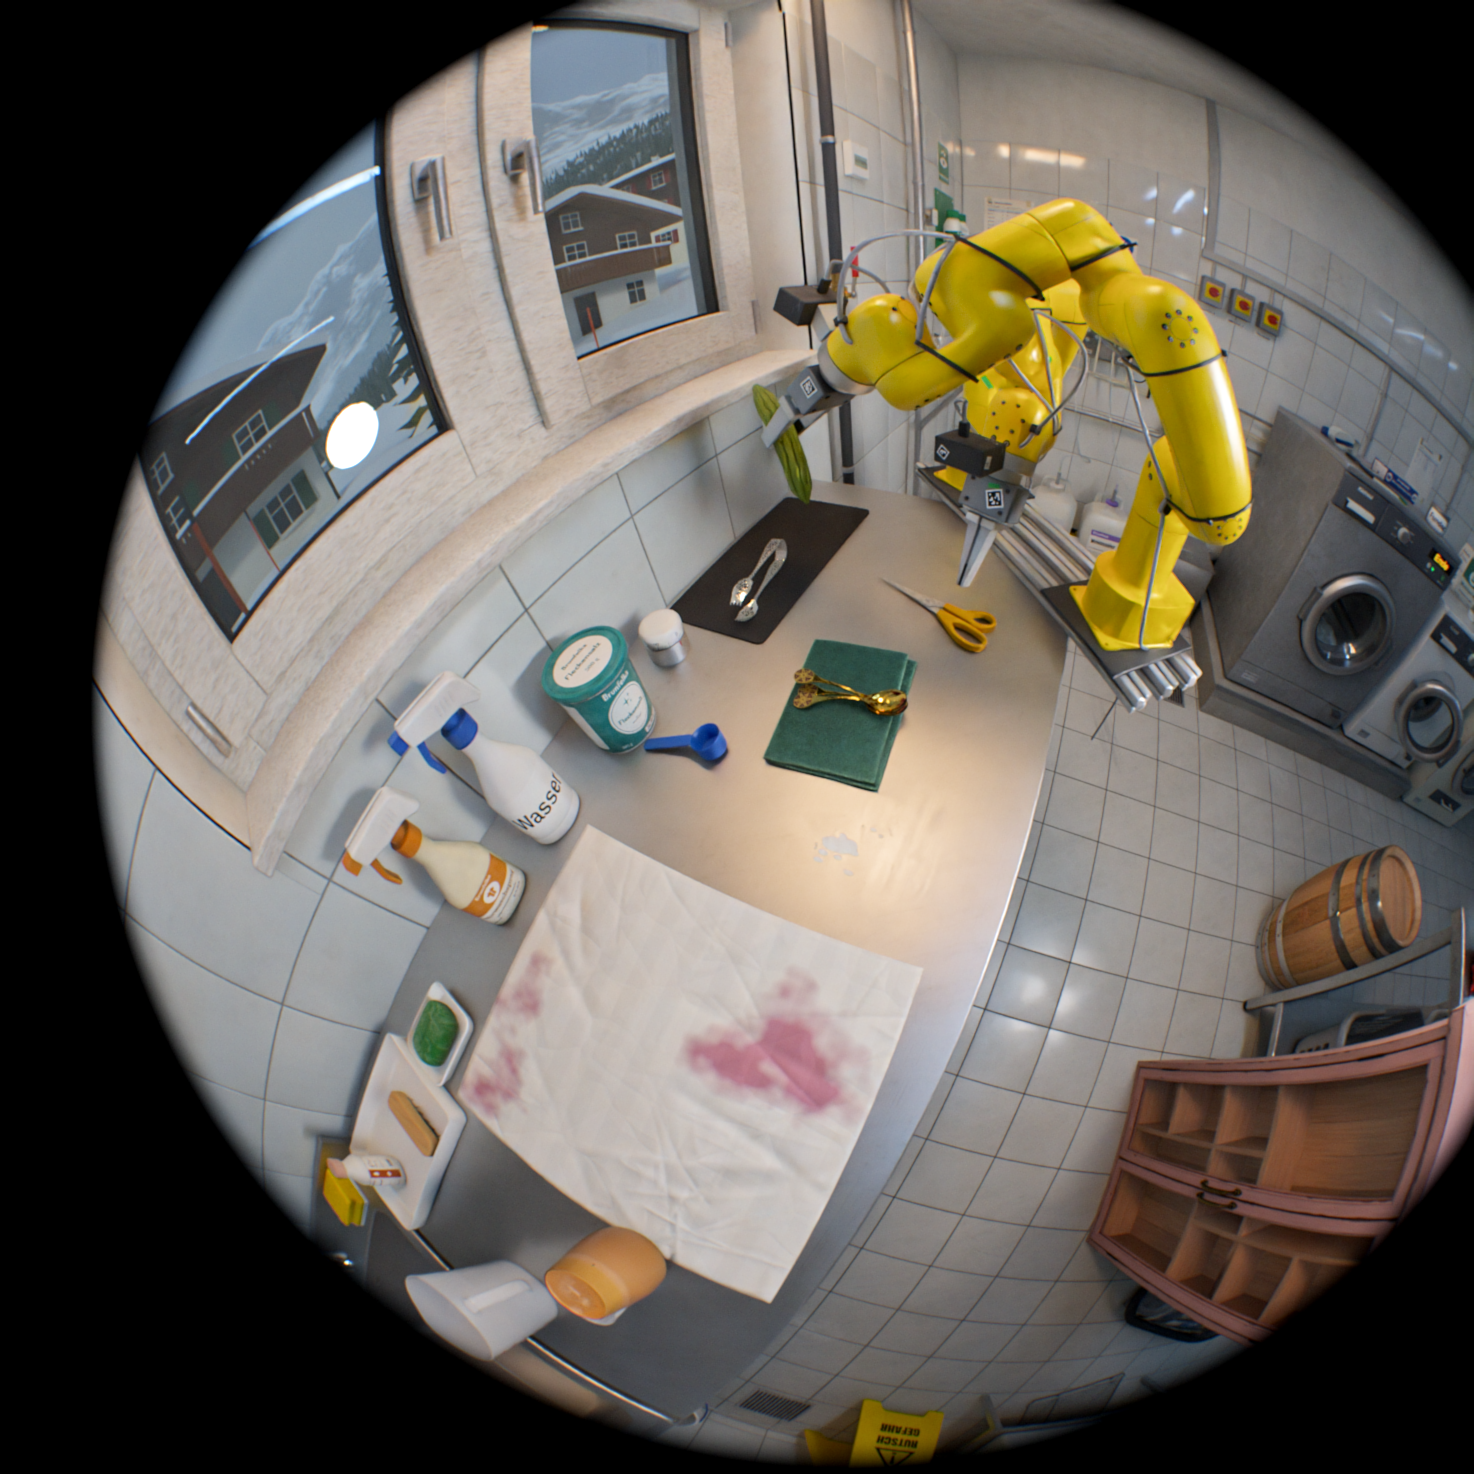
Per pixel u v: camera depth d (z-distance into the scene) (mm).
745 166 439
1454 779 783
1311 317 656
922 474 868
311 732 225
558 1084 295
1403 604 749
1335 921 654
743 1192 246
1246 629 1350
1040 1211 643
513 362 377
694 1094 306
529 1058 307
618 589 592
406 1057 247
